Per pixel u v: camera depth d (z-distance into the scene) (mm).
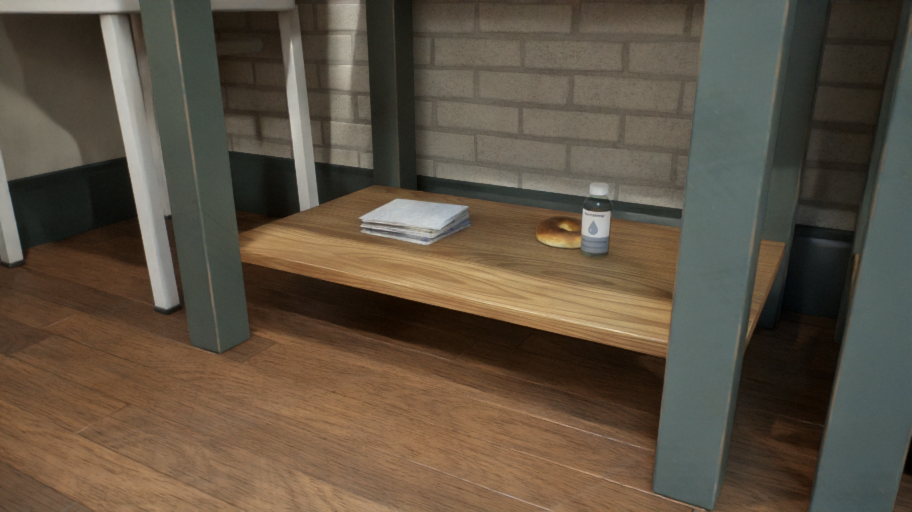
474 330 1226
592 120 1387
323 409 991
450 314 1289
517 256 1107
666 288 980
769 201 1157
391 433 935
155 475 855
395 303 1338
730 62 637
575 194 1455
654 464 869
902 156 594
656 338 835
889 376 651
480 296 958
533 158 1475
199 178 1050
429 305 1329
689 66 1269
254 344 1182
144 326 1250
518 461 877
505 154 1505
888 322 638
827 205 1228
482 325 1245
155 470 864
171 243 1681
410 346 1170
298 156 1565
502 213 1332
